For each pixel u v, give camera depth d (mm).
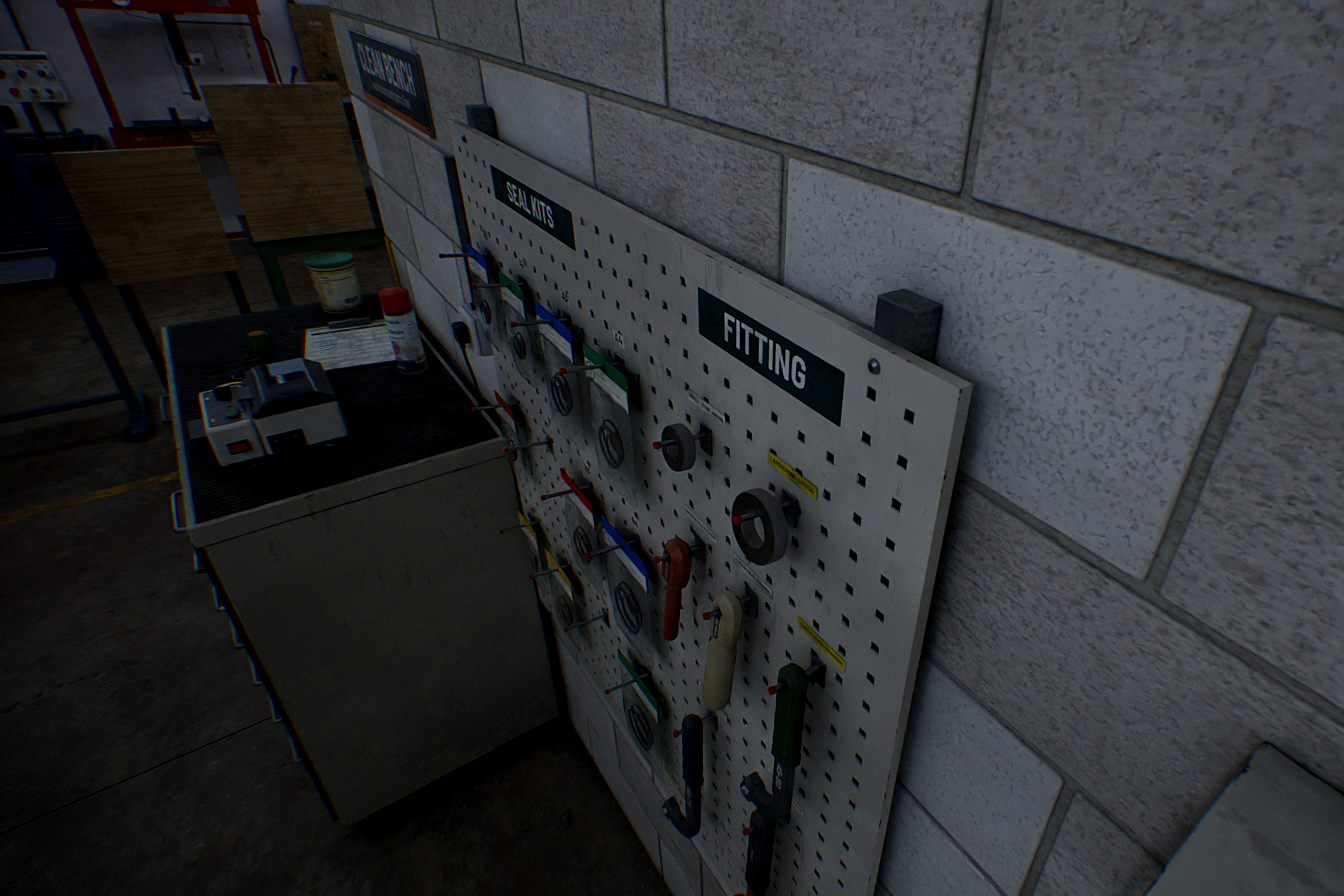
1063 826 583
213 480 1380
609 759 1875
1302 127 322
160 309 4408
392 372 1790
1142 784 505
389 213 2037
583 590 1389
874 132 522
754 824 882
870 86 512
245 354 1818
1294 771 402
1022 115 426
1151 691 476
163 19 4574
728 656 800
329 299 2034
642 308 809
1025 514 522
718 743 1039
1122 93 378
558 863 1811
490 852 1823
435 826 1869
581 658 1578
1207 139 353
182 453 1454
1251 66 330
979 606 584
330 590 1481
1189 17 343
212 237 3086
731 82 636
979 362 509
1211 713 446
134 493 2919
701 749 1006
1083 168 407
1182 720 464
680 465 746
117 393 3277
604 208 810
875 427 548
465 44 1142
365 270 5187
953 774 682
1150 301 400
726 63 633
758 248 679
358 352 1857
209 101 2894
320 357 1820
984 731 627
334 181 3274
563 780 1999
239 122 2979
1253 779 396
